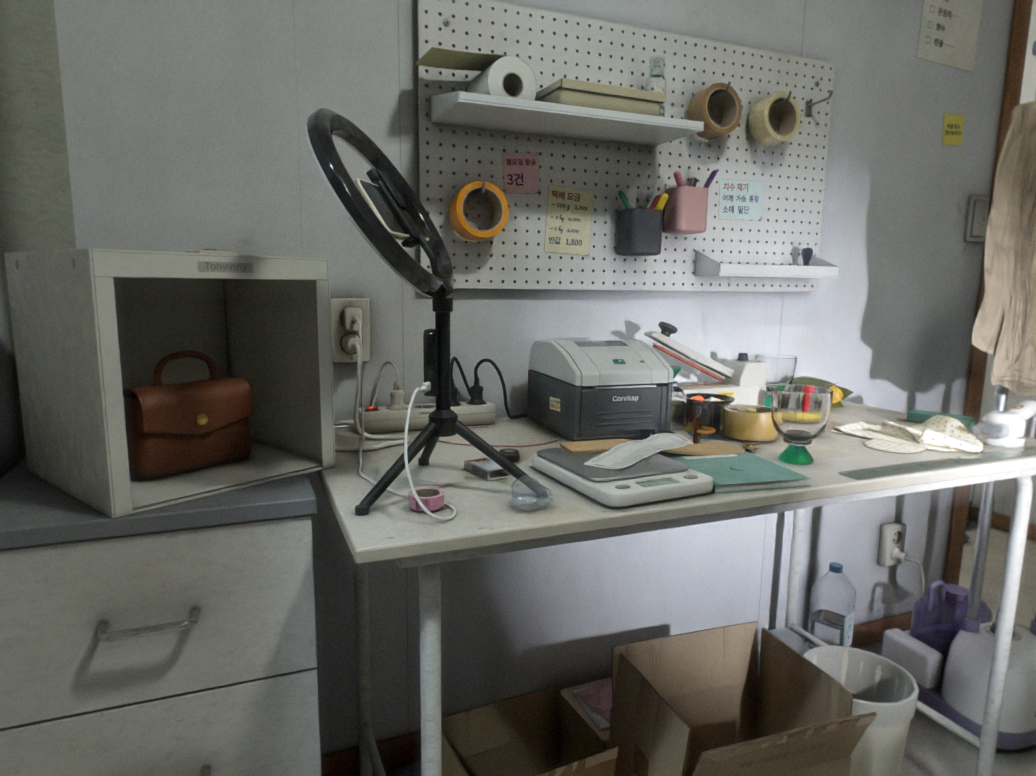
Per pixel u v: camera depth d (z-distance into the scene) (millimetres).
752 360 1508
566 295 1423
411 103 1242
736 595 1740
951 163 1793
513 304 1381
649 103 1237
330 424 983
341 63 1187
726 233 1529
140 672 813
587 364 1170
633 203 1427
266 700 877
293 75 1161
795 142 1563
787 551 1785
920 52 1690
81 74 1048
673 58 1410
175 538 804
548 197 1351
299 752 905
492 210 1312
